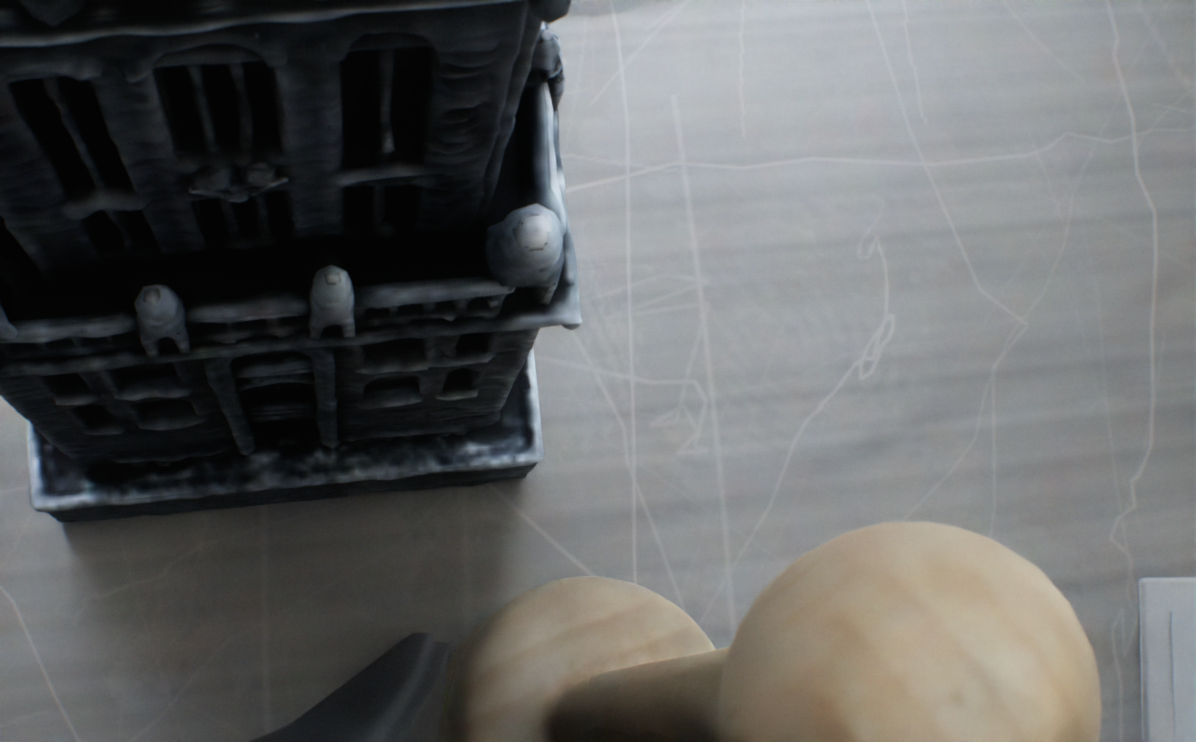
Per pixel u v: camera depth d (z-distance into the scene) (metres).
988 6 0.181
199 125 0.085
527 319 0.108
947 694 0.058
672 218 0.174
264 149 0.086
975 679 0.058
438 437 0.156
